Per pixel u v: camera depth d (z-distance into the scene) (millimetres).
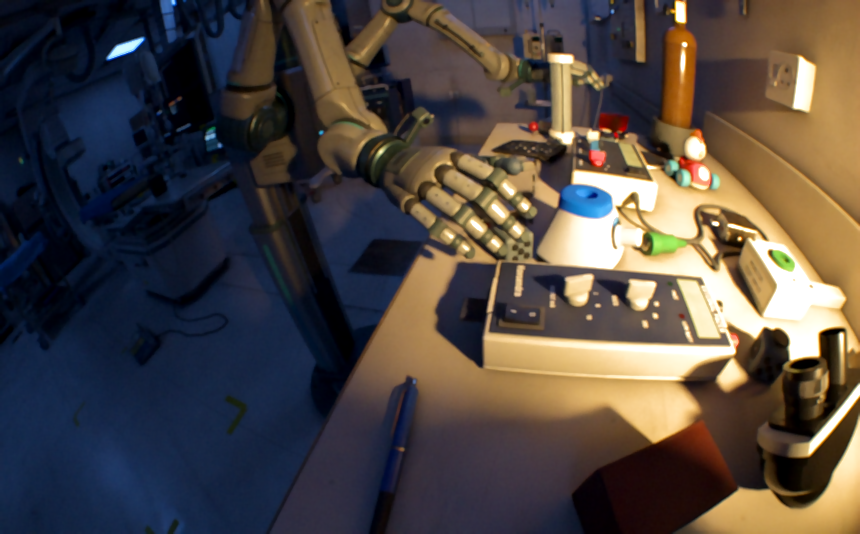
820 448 75
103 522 726
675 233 347
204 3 2886
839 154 172
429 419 222
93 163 3680
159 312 1937
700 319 193
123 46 2646
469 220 271
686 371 190
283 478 1012
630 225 372
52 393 1336
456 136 3546
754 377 179
